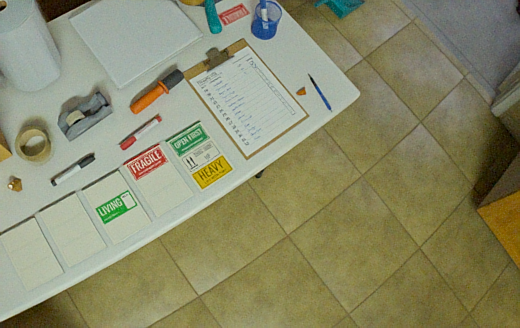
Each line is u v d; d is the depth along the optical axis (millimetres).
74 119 1119
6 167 1108
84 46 1320
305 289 1546
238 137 1154
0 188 1075
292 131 1164
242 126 1171
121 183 1084
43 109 1205
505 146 1833
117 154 1134
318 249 1637
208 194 1074
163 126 1178
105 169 1111
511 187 1409
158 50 1284
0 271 952
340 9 2232
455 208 1686
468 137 1875
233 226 1707
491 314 1372
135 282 1580
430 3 2342
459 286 1477
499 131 1880
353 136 1912
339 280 1557
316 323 1462
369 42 2194
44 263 964
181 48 1289
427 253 1583
